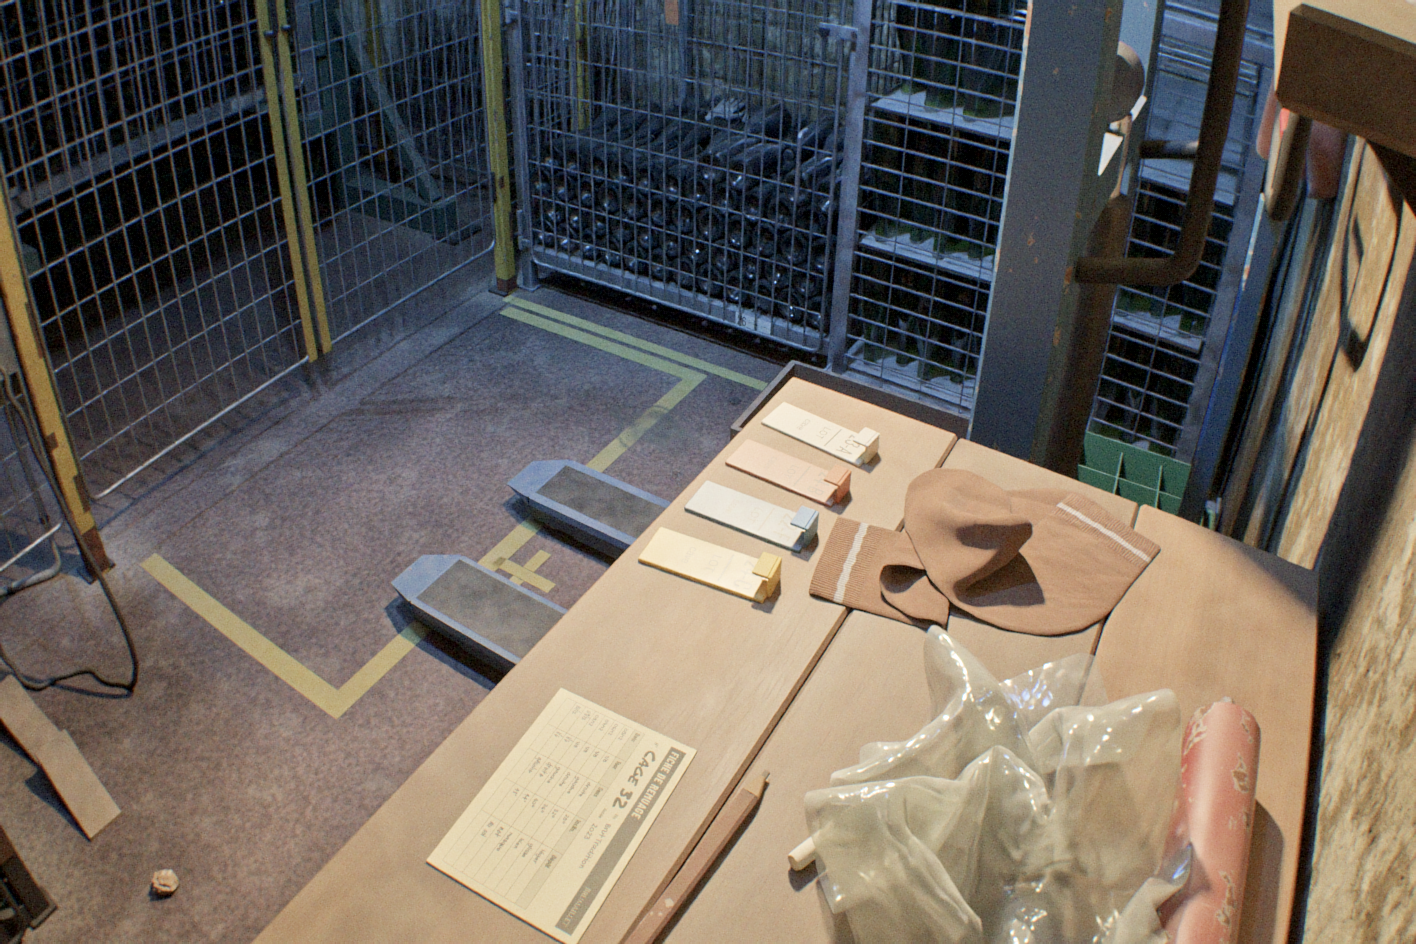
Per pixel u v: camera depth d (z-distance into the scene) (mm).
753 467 855
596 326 3006
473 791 590
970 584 741
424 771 599
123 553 2128
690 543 775
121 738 1709
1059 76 843
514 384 2738
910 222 2248
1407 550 560
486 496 2343
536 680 663
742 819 575
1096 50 813
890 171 2216
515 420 2598
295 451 2467
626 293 3187
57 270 3401
